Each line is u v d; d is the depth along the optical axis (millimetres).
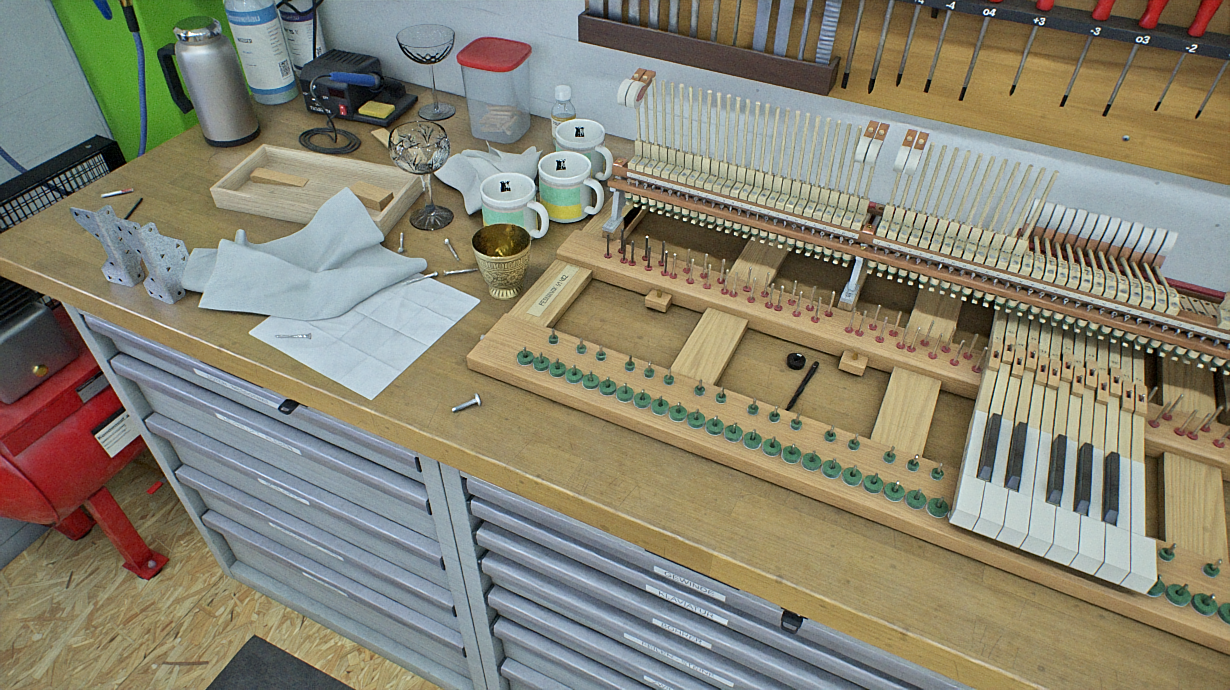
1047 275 984
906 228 1049
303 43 1595
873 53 1197
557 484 924
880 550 869
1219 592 813
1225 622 788
